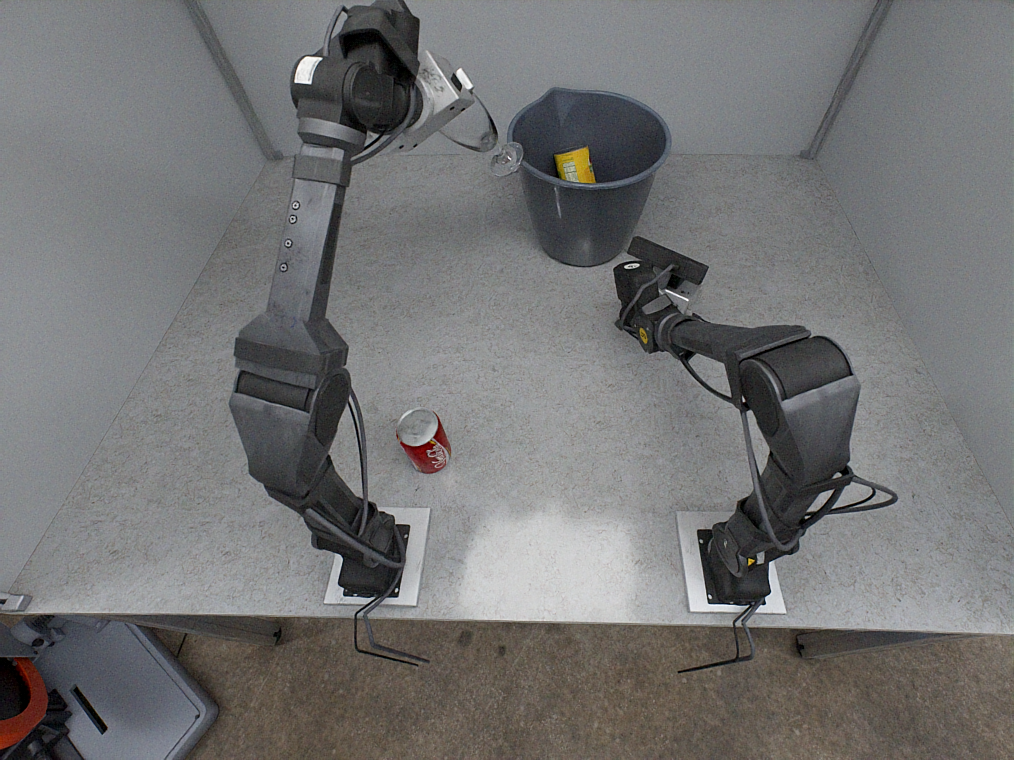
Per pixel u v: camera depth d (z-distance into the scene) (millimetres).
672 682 1269
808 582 718
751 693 1253
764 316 1015
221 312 1048
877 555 738
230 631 1137
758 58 1149
